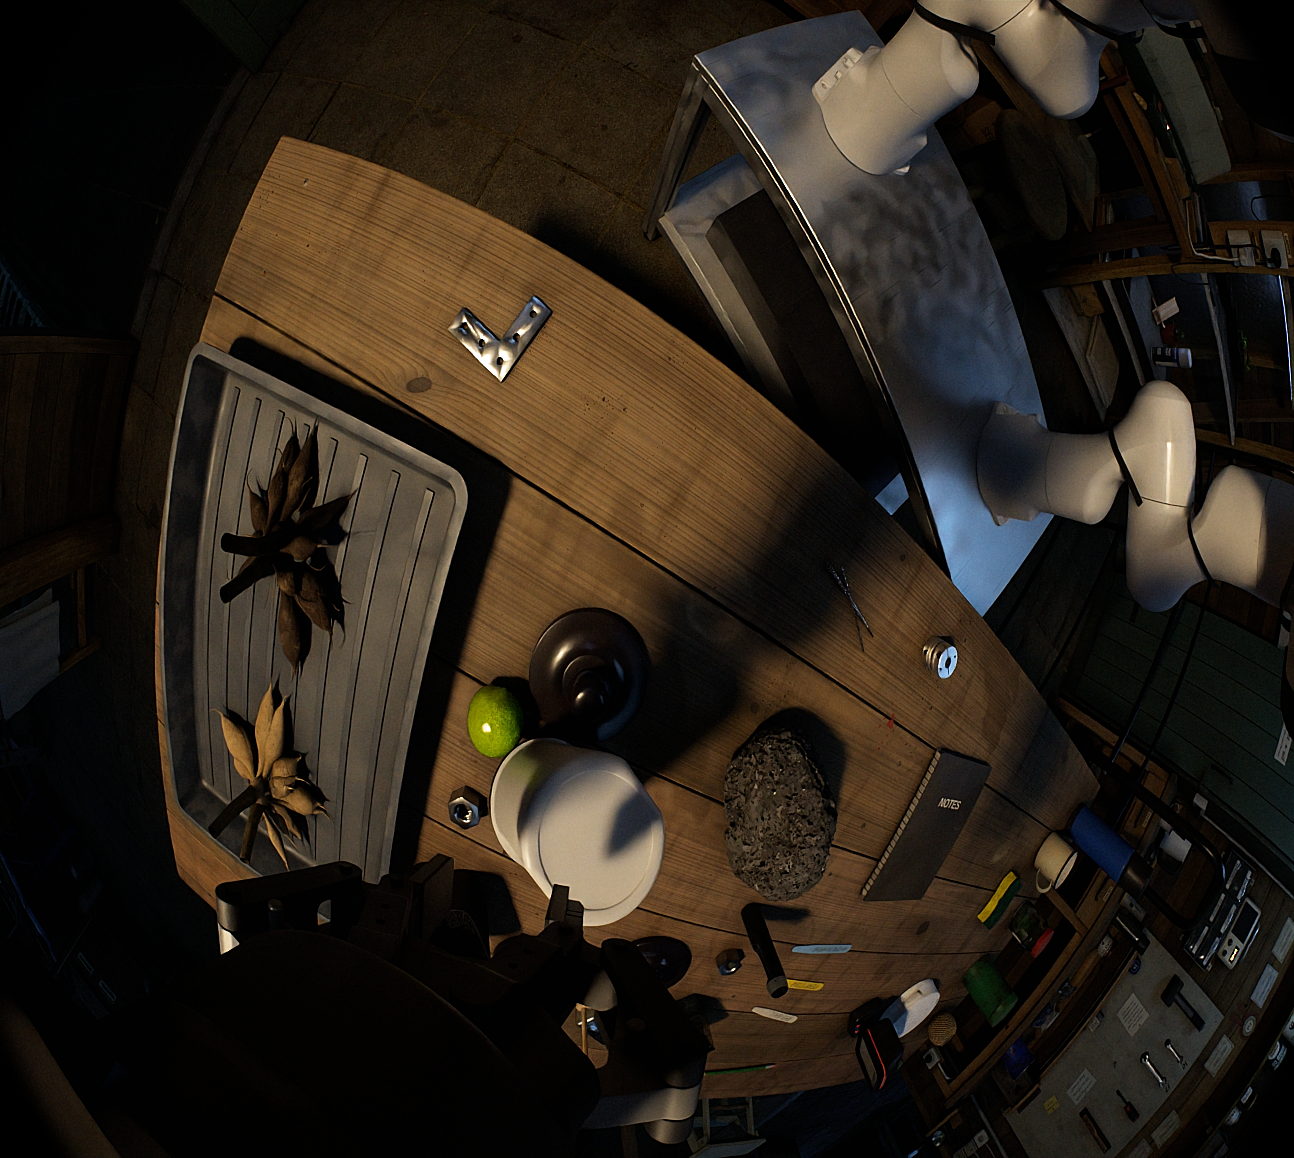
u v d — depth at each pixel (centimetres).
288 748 34.4
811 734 43.3
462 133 83.7
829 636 40.9
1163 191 30.7
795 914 50.1
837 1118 277.1
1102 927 95.2
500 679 36.9
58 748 81.3
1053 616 155.2
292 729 34.1
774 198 50.9
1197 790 74.5
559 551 35.3
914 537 130.9
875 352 53.9
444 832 39.5
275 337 26.6
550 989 9.9
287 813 33.9
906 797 48.7
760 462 36.1
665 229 87.7
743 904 47.8
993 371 57.3
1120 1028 70.8
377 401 30.0
